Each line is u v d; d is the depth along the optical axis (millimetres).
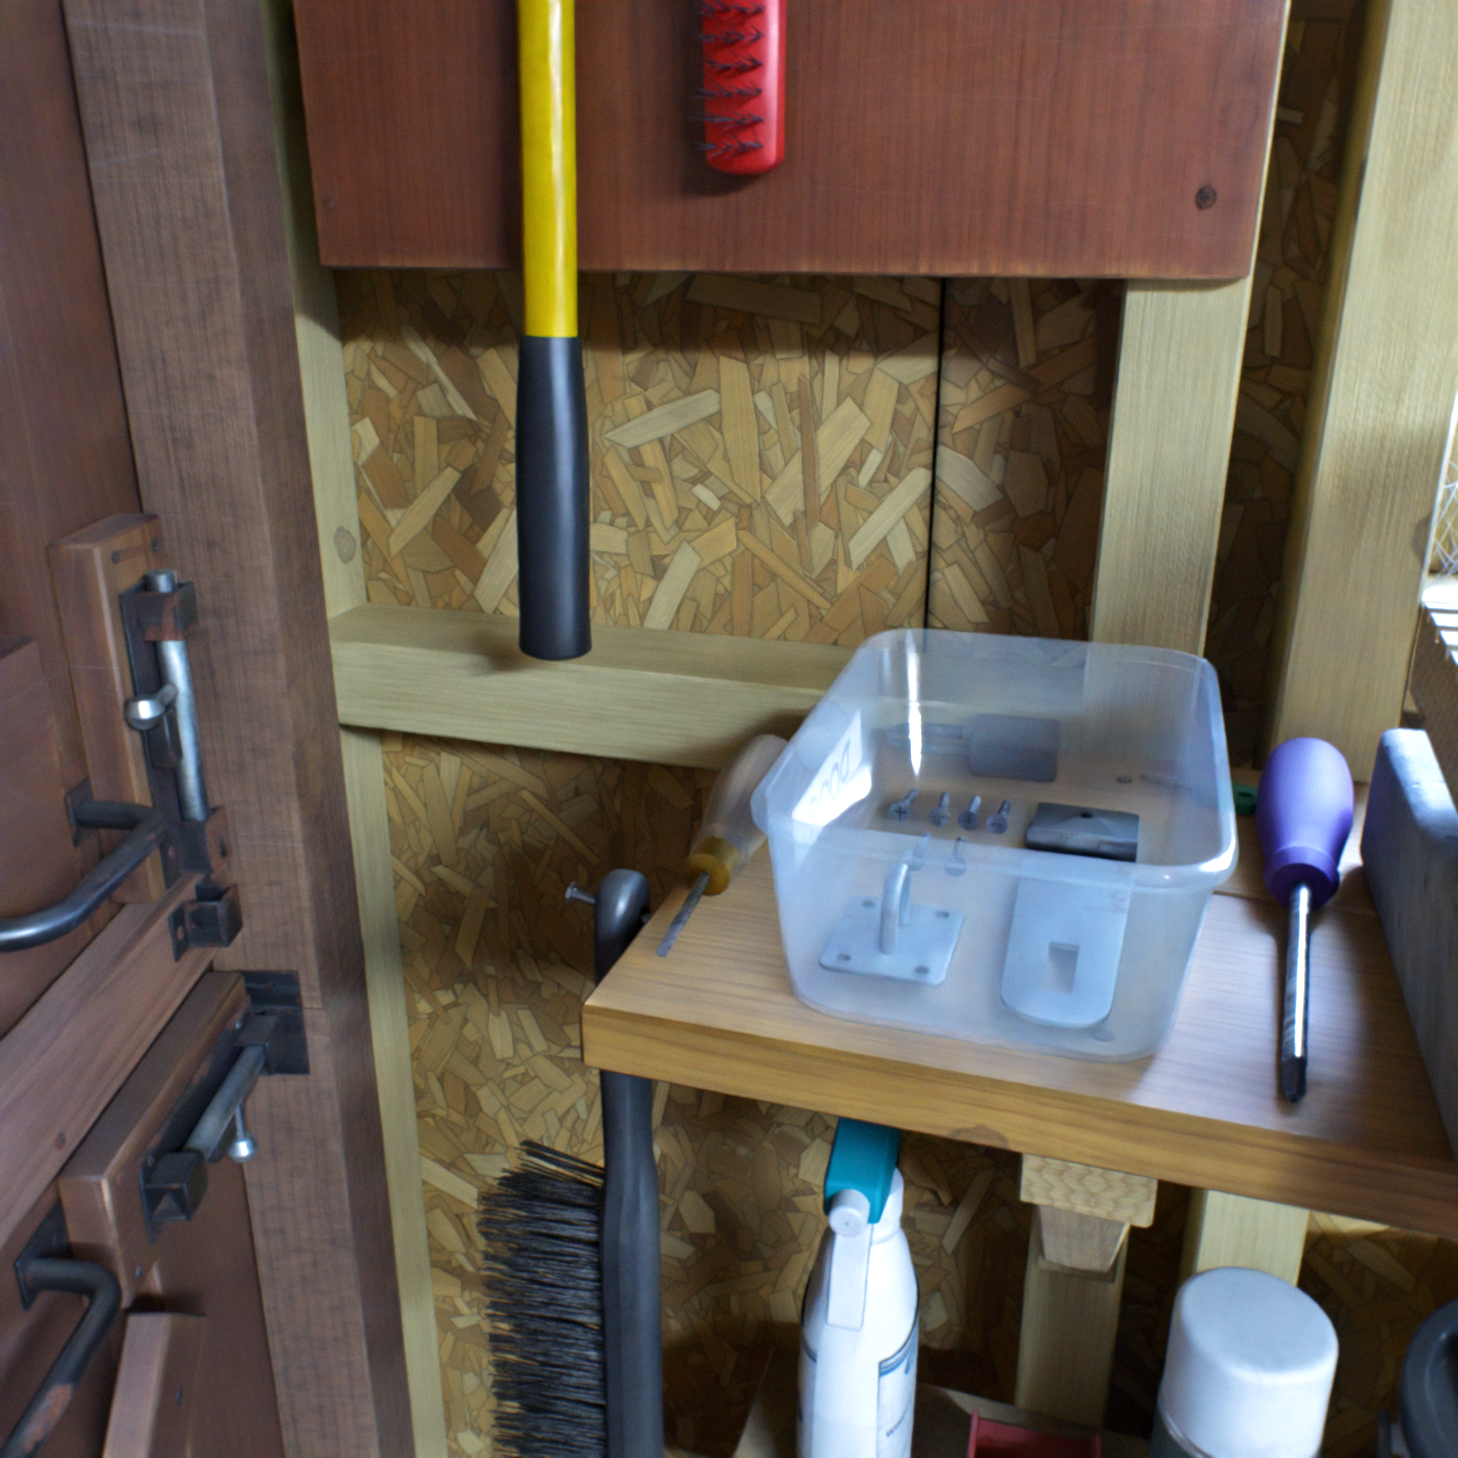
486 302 687
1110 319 599
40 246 503
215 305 552
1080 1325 694
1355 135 516
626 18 536
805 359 647
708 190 548
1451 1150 333
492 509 726
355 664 696
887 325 630
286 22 649
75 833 527
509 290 681
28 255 495
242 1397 713
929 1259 803
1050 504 634
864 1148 579
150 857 552
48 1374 449
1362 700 549
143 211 540
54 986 506
